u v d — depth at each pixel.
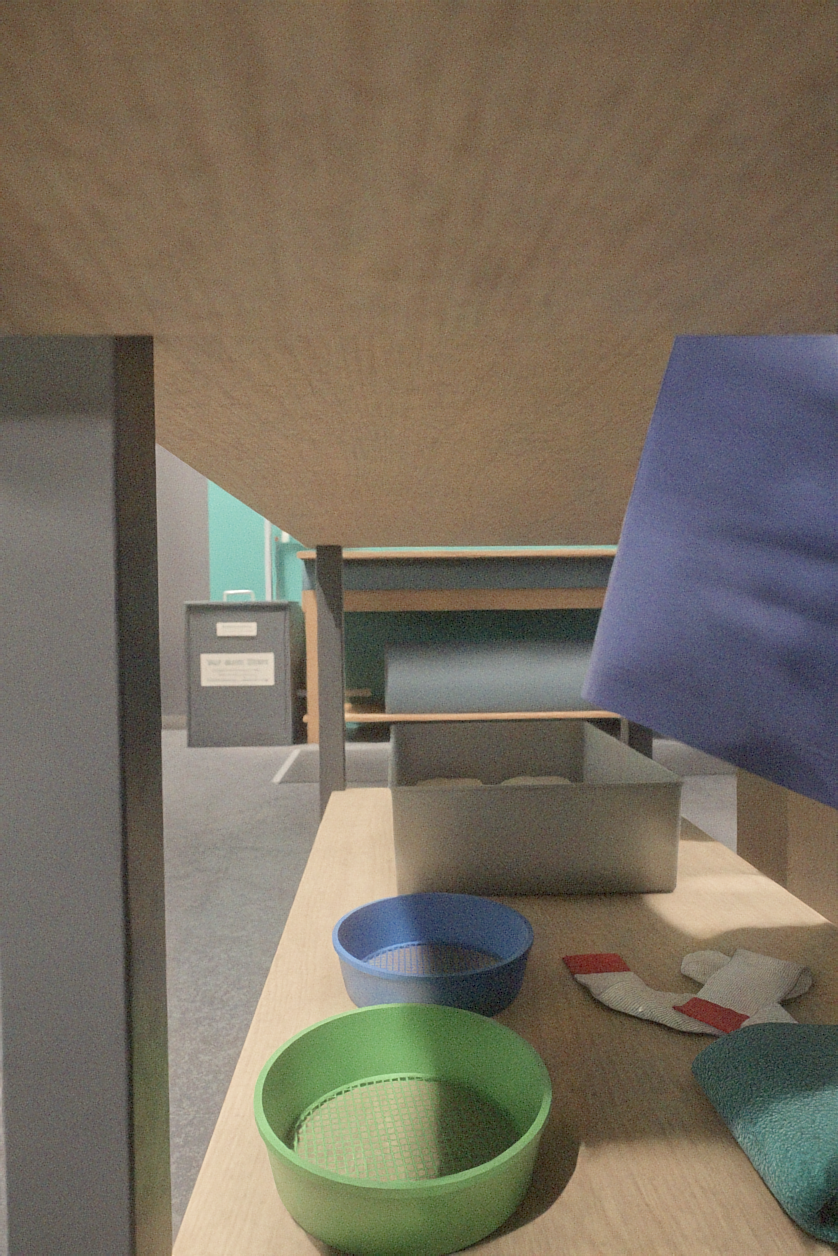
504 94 0.115
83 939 0.293
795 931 0.830
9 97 0.114
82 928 0.293
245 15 0.099
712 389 0.268
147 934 0.316
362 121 0.120
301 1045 0.546
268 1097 0.496
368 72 0.109
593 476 0.742
